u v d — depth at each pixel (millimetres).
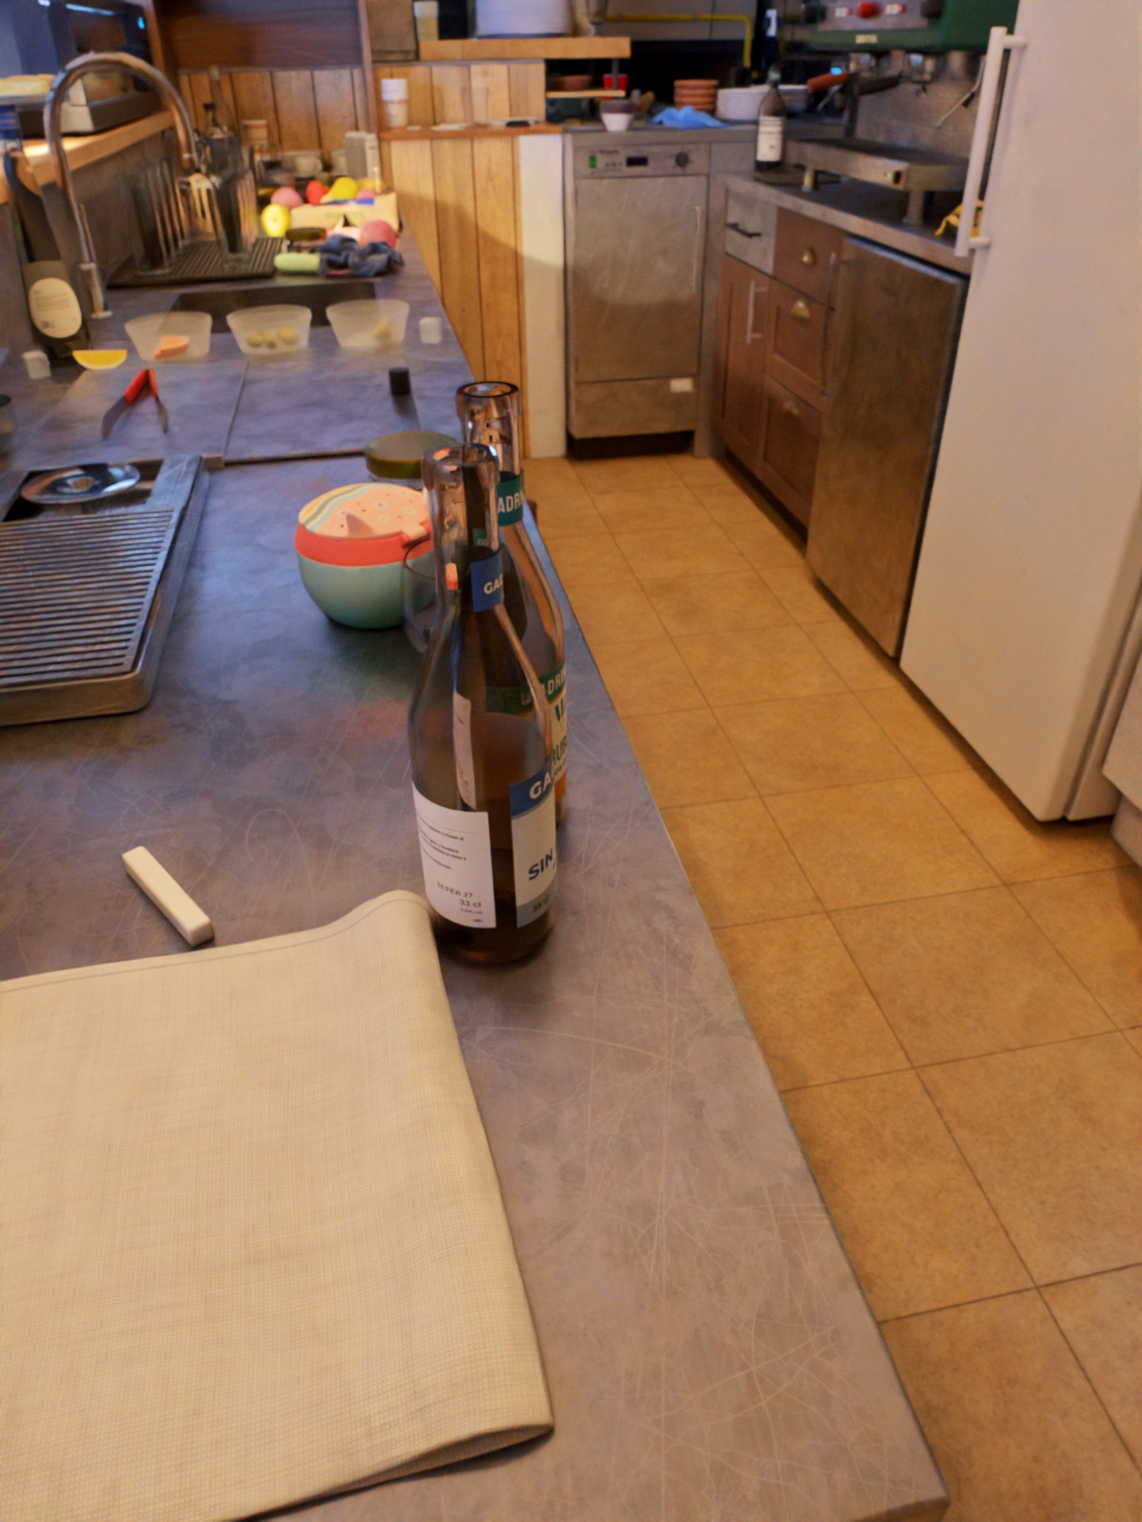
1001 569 1907
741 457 3316
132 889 520
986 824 1954
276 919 501
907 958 1676
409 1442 303
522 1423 306
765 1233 366
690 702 2325
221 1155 388
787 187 2761
